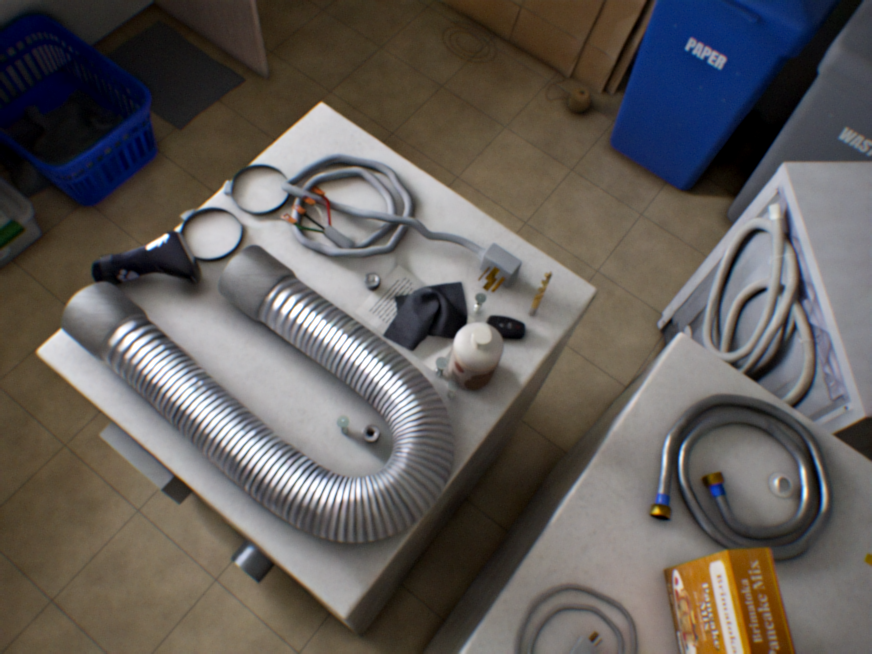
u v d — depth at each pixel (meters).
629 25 2.640
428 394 1.143
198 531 2.055
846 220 1.598
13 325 2.275
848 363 1.449
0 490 2.063
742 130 2.600
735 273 1.895
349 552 1.120
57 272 2.364
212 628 1.953
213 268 1.311
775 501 1.206
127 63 2.750
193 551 2.032
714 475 1.183
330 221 1.346
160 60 2.769
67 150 2.548
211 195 2.532
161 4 2.863
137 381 1.130
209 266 1.312
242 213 1.364
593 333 2.413
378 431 1.184
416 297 1.304
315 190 1.398
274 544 1.117
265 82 2.763
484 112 2.780
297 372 1.238
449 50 2.902
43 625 1.926
